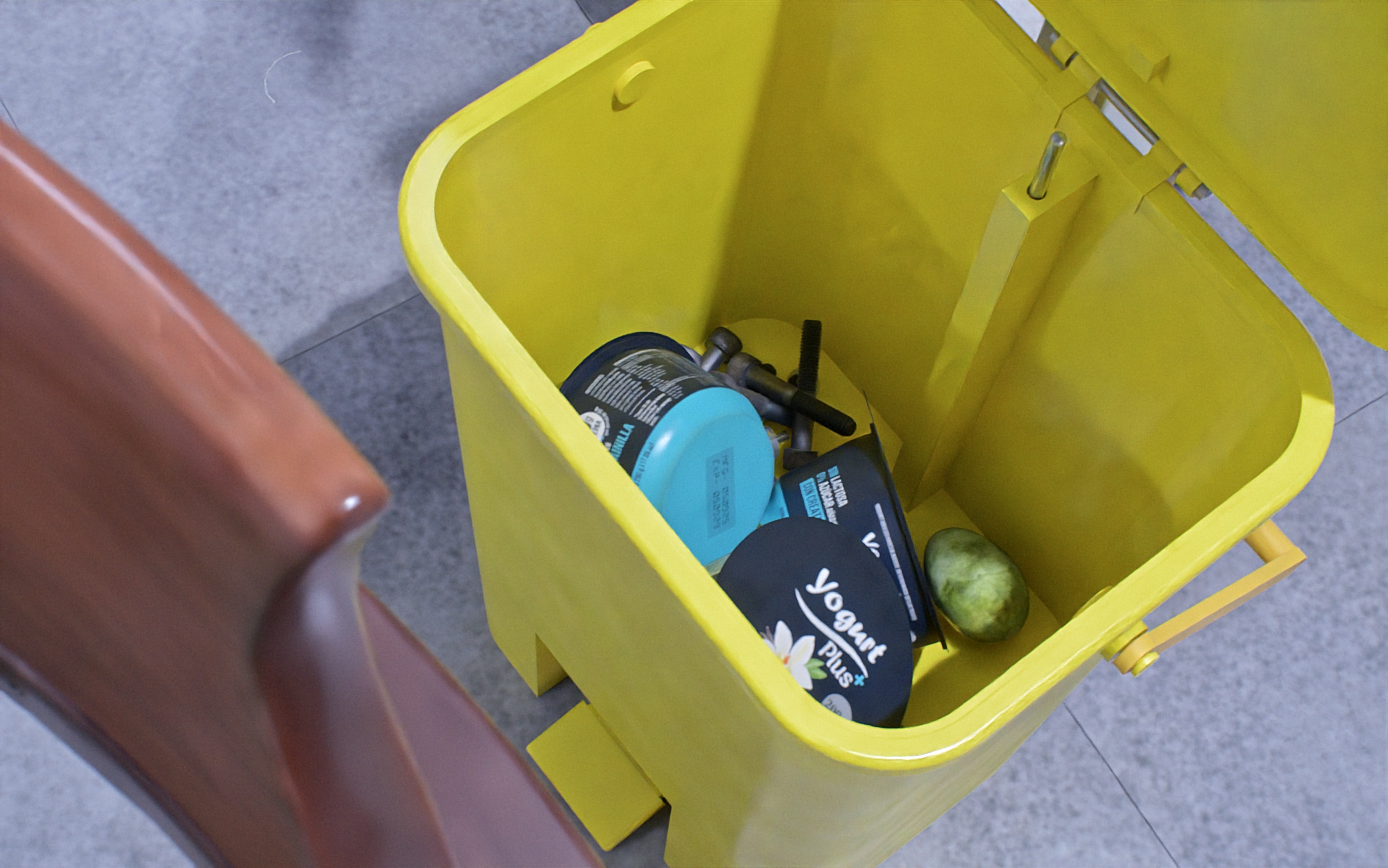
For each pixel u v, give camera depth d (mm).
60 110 1267
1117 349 916
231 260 1237
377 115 1282
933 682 1062
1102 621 776
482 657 1158
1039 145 885
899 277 1028
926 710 1056
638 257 1004
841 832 887
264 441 250
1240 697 1182
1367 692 1188
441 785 373
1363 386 1262
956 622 1050
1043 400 984
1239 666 1189
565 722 1132
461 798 373
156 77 1280
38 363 272
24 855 1098
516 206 896
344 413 1206
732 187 1014
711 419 969
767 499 1008
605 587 892
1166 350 889
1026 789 1152
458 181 849
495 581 1068
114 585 312
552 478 861
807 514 993
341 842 320
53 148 1257
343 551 262
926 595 980
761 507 1006
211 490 258
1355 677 1191
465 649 1159
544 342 1005
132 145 1261
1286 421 830
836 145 1003
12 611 359
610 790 1120
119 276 256
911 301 1031
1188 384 889
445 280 808
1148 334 893
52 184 260
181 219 1245
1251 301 831
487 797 373
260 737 303
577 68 849
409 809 325
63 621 344
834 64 958
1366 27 711
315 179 1262
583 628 968
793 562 936
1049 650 770
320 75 1290
